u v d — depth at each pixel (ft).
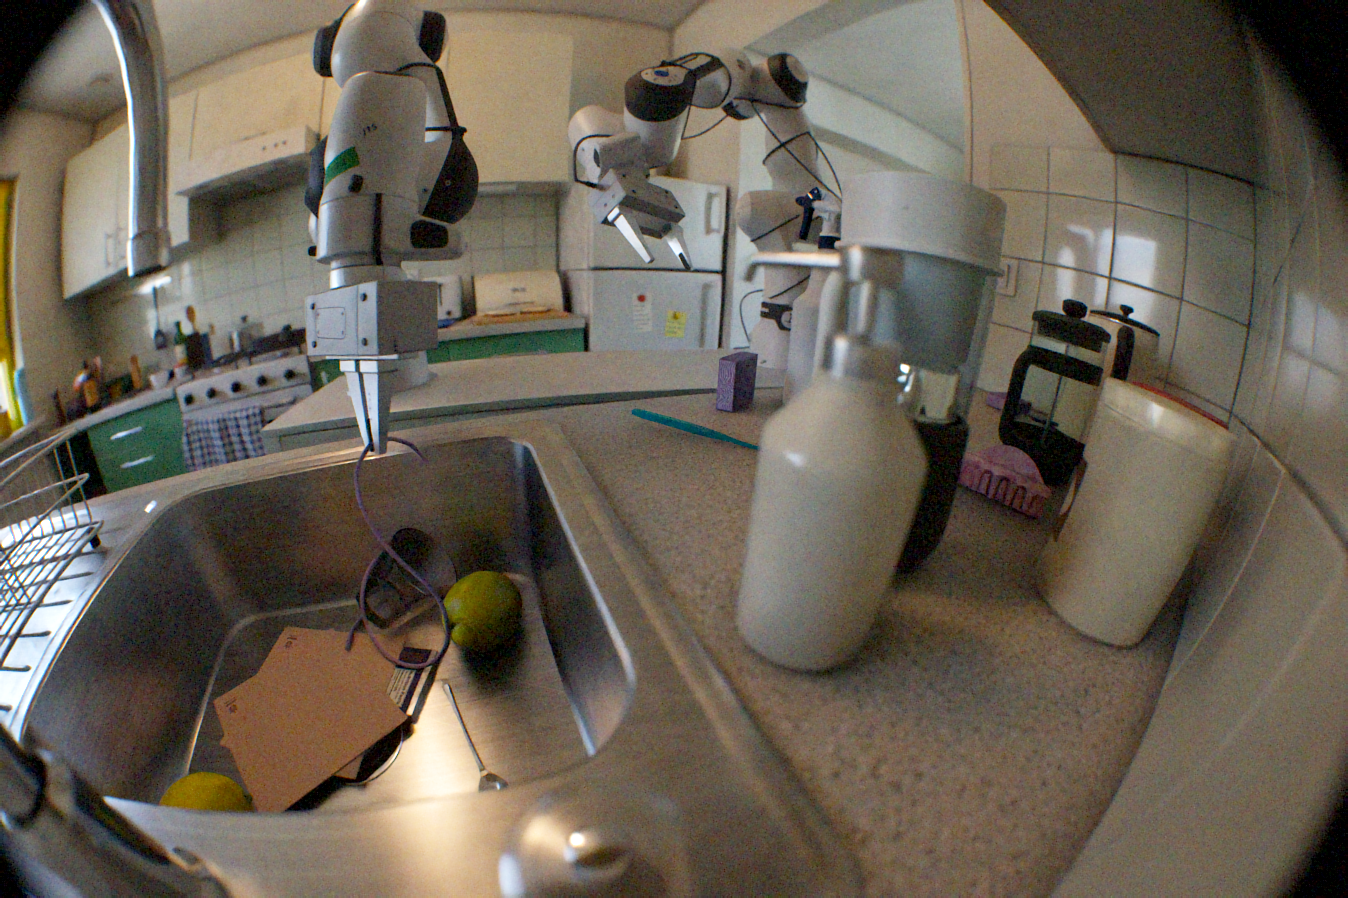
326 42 0.965
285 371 3.755
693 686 0.607
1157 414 0.457
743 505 1.108
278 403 3.770
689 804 0.442
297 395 3.991
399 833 0.363
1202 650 0.330
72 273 1.961
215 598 1.125
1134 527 0.523
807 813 0.418
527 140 4.508
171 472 3.506
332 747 0.869
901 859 0.353
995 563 0.873
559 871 0.340
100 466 2.830
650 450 1.410
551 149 4.682
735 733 0.530
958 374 0.695
